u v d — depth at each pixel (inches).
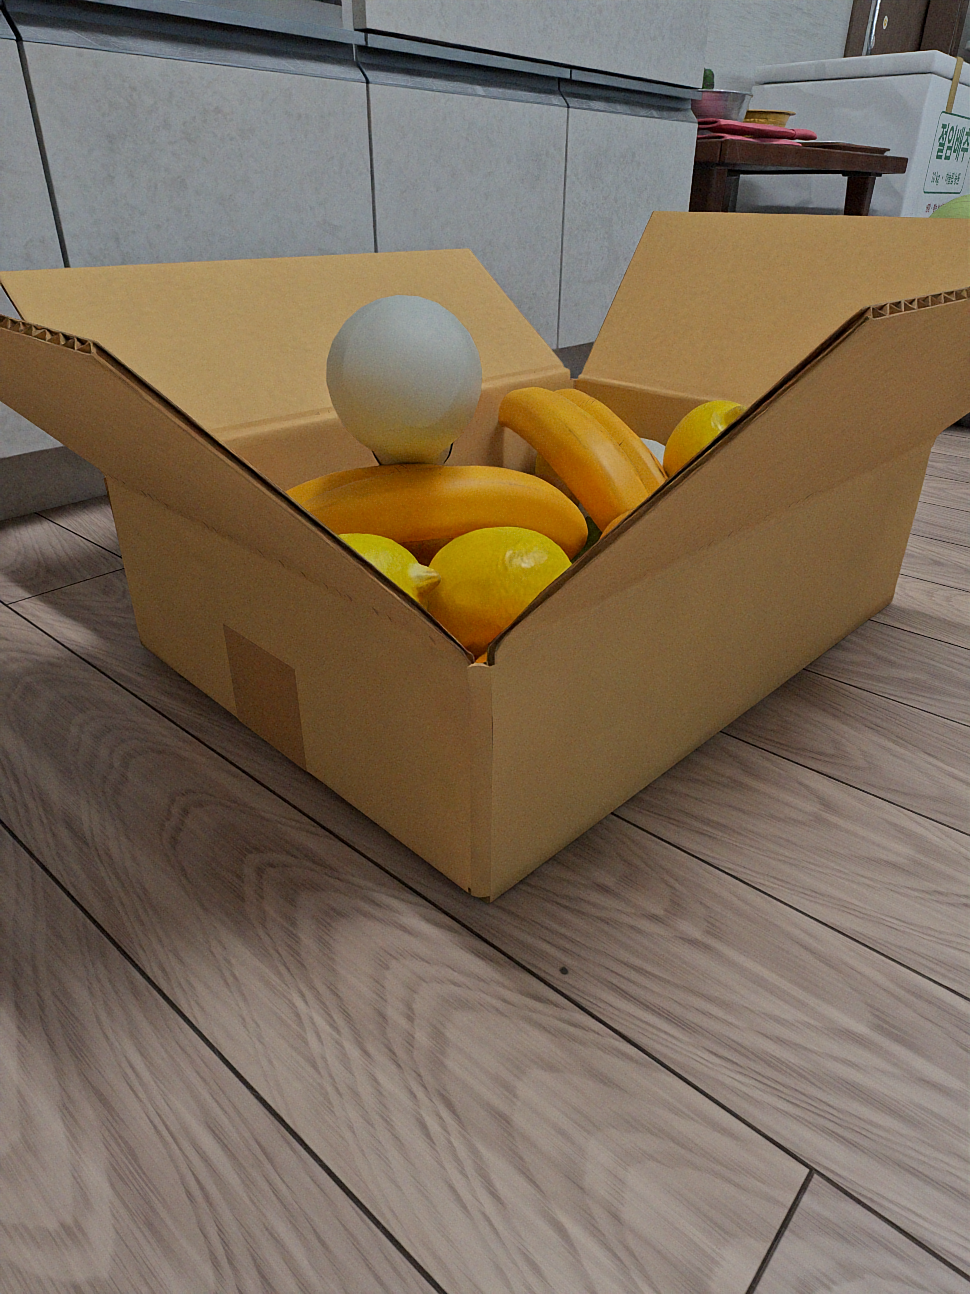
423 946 11.85
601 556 8.81
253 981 11.30
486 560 14.34
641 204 43.28
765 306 23.32
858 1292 8.16
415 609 9.61
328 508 16.67
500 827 11.94
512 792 11.85
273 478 20.11
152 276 20.63
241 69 25.73
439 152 32.44
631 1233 8.60
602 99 39.09
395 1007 10.96
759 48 79.85
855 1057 10.38
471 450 24.59
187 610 16.46
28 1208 8.76
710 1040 10.57
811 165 55.55
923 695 17.92
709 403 20.04
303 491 17.94
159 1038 10.53
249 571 13.98
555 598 9.62
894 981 11.39
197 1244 8.48
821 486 15.30
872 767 15.65
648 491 19.58
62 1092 9.89
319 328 22.36
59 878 12.95
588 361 26.59
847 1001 11.10
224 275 21.80
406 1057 10.33
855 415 9.82
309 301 22.77
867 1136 9.51
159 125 24.47
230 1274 8.25
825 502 16.35
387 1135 9.47
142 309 19.91
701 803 14.68
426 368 14.63
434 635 10.35
